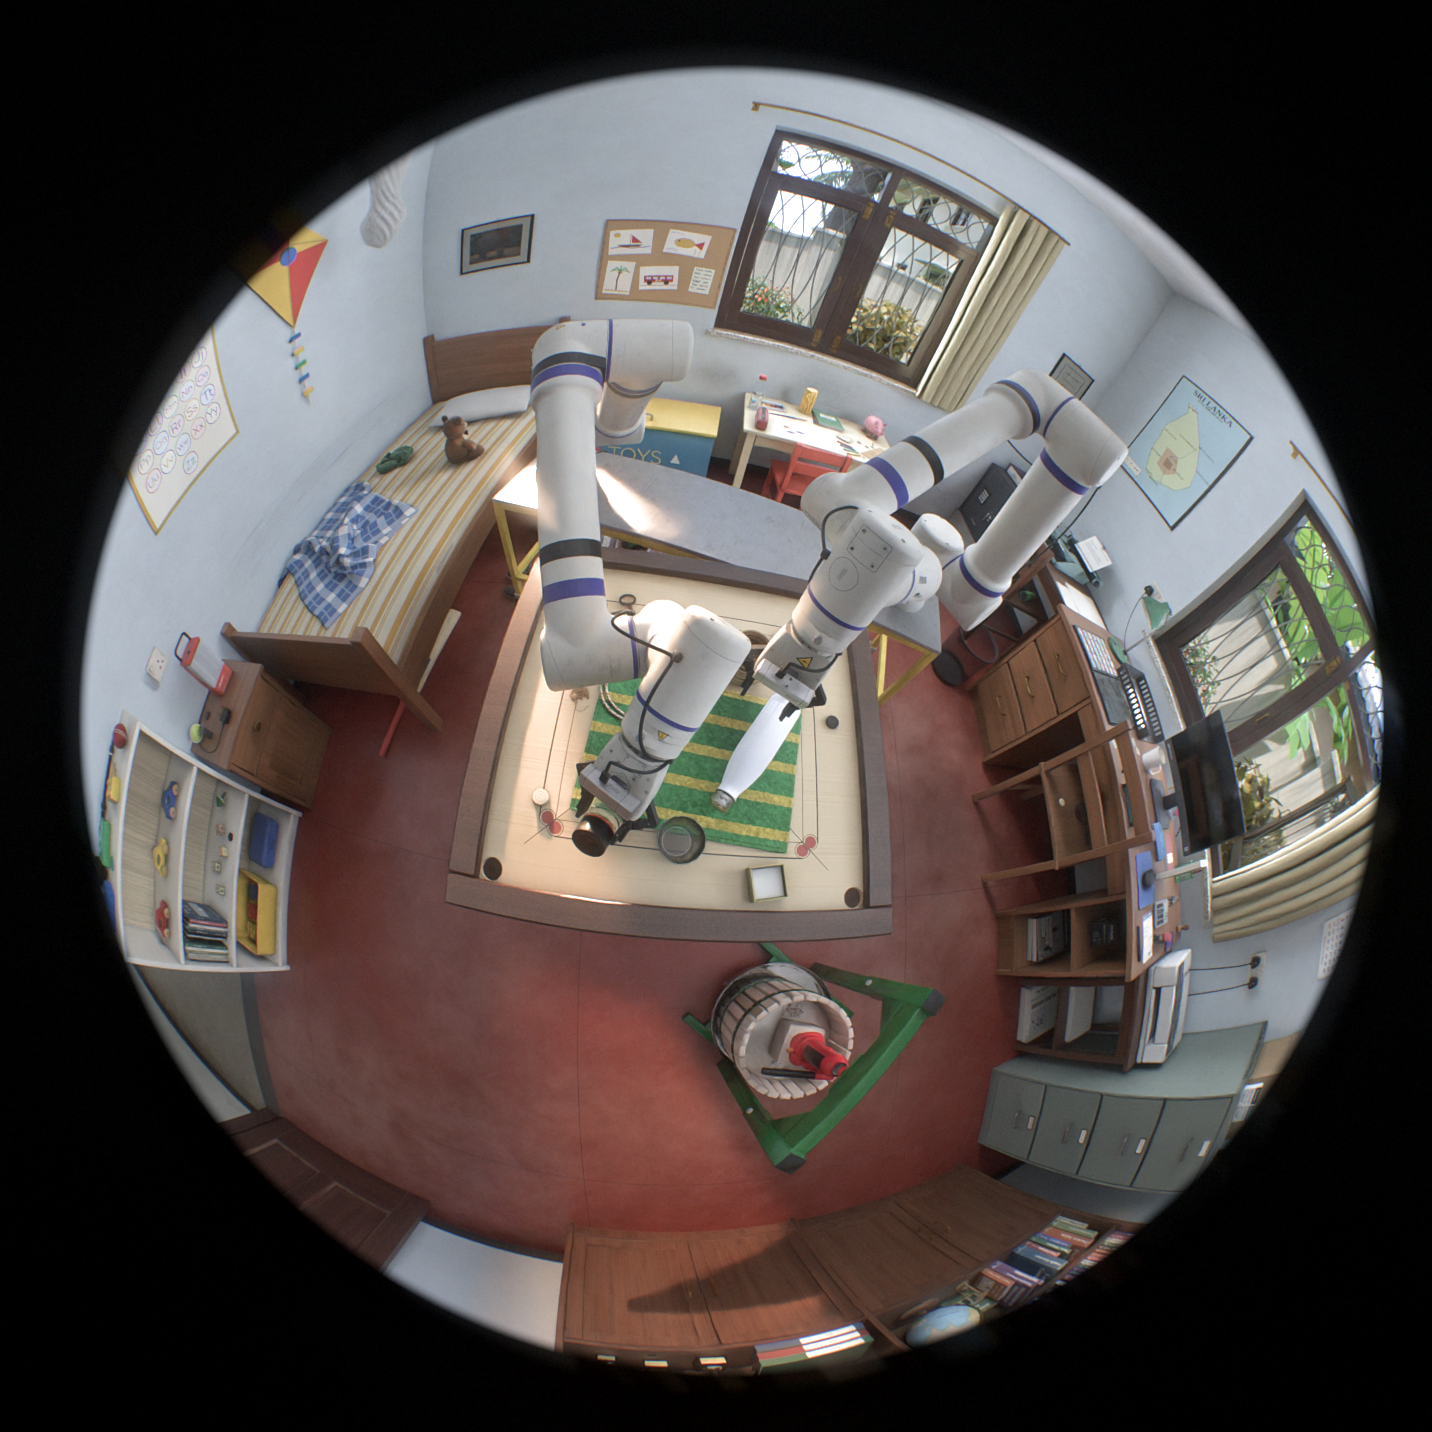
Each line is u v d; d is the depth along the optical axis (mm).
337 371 697
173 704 387
